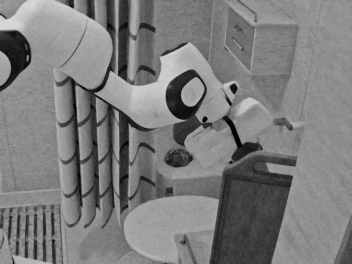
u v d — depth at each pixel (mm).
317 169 230
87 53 800
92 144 1789
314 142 231
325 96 216
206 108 1019
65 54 788
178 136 2093
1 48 692
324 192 224
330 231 220
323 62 215
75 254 2136
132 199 1833
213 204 1735
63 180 1783
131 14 1473
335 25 200
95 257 2127
